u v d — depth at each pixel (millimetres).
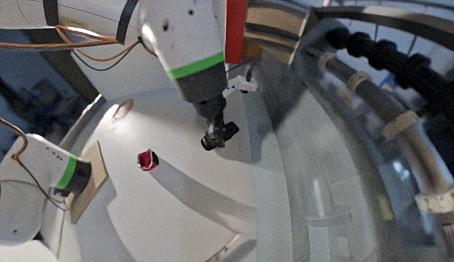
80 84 855
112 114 398
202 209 219
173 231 180
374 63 153
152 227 176
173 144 313
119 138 314
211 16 77
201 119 375
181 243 166
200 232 187
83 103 1413
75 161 154
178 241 168
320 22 292
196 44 91
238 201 234
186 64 107
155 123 360
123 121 367
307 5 496
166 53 93
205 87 143
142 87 473
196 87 139
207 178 263
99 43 64
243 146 320
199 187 248
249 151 312
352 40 197
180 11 56
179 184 248
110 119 376
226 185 255
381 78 833
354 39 186
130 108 419
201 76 128
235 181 262
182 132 340
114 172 238
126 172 245
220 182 259
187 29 74
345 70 245
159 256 137
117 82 401
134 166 260
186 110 401
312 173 199
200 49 98
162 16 55
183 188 243
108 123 360
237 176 269
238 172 275
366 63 799
